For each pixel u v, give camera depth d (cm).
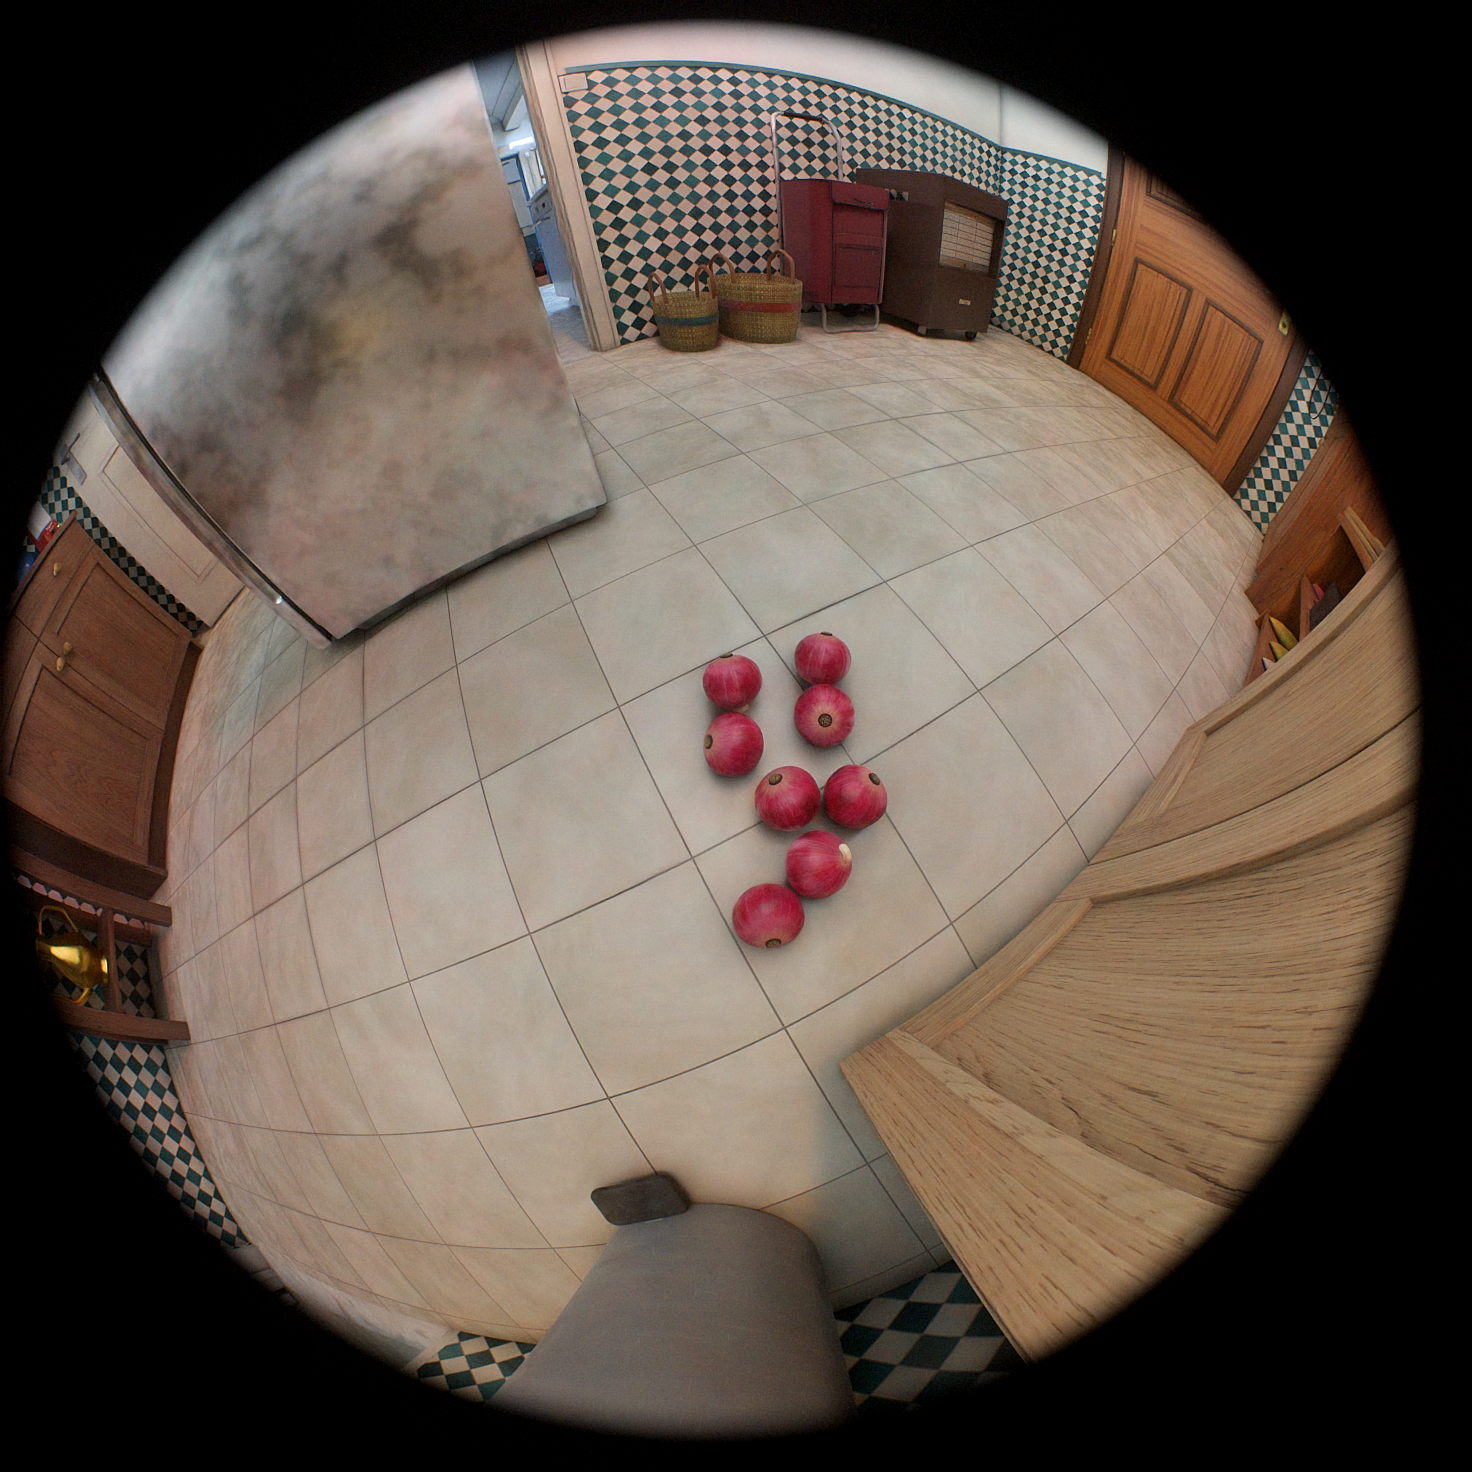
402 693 56.8
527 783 48.7
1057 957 20.7
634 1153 30.4
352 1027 36.3
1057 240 58.3
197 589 73.5
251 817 51.2
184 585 67.7
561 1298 18.4
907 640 51.6
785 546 60.0
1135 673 46.1
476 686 55.4
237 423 21.3
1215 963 7.6
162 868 47.1
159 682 58.2
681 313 88.8
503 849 45.6
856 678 50.1
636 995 38.2
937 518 60.9
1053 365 107.7
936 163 48.3
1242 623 47.1
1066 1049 11.9
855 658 51.2
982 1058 16.3
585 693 52.9
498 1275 19.5
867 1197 25.4
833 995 36.5
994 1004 21.3
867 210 61.4
